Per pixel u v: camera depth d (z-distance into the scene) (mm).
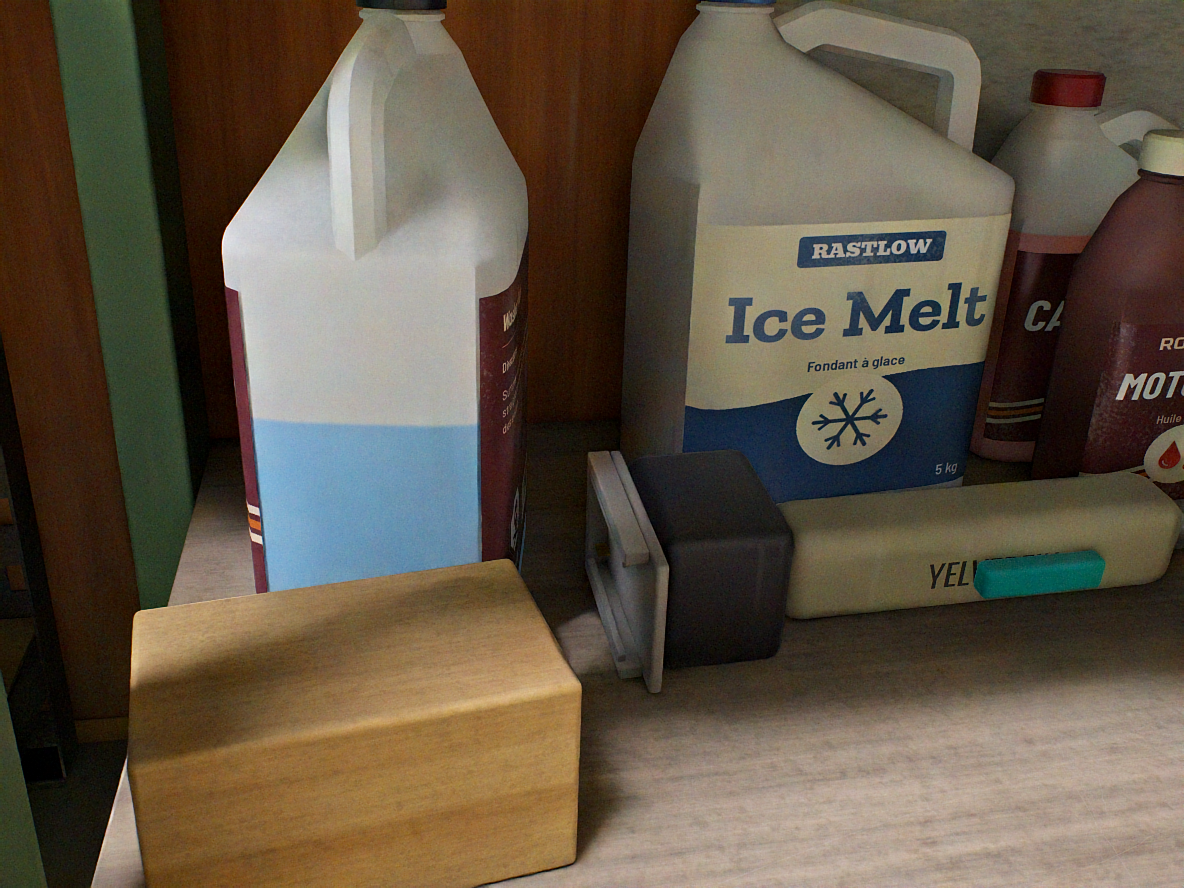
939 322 608
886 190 567
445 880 382
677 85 578
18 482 714
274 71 674
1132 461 626
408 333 441
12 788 316
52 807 770
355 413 455
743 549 479
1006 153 697
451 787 368
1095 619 561
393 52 449
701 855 407
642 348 644
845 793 439
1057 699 499
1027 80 768
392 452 461
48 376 721
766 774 448
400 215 442
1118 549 530
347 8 668
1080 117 671
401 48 462
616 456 538
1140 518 527
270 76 675
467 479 469
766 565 485
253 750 338
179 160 684
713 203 553
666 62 717
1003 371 707
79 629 795
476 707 359
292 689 362
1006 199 600
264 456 465
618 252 761
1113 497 534
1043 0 748
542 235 746
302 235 435
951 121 627
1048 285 682
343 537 477
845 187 560
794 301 576
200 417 694
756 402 594
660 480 515
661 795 435
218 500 651
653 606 470
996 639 542
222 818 343
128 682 819
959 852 412
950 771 453
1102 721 486
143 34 570
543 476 693
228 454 708
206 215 700
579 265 759
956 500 528
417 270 431
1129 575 539
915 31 599
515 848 387
